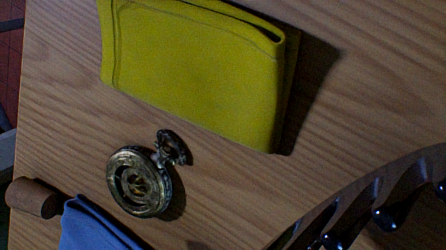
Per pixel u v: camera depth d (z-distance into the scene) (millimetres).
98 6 275
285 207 266
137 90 279
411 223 230
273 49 218
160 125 296
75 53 315
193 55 254
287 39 226
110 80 289
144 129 304
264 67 228
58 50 323
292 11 228
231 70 244
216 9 242
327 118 236
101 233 345
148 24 261
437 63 202
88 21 300
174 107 267
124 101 306
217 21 240
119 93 306
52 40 323
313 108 238
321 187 250
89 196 356
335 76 227
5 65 1738
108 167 316
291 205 264
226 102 253
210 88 255
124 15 267
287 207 266
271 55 221
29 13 327
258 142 250
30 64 343
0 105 1821
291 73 234
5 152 623
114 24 273
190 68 257
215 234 301
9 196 368
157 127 298
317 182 250
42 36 327
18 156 389
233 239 294
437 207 221
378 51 213
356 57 219
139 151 303
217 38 244
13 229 430
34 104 356
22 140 378
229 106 253
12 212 421
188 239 315
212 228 301
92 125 329
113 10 269
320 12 221
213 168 285
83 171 350
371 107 223
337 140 237
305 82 236
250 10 239
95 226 346
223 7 239
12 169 606
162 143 300
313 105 238
